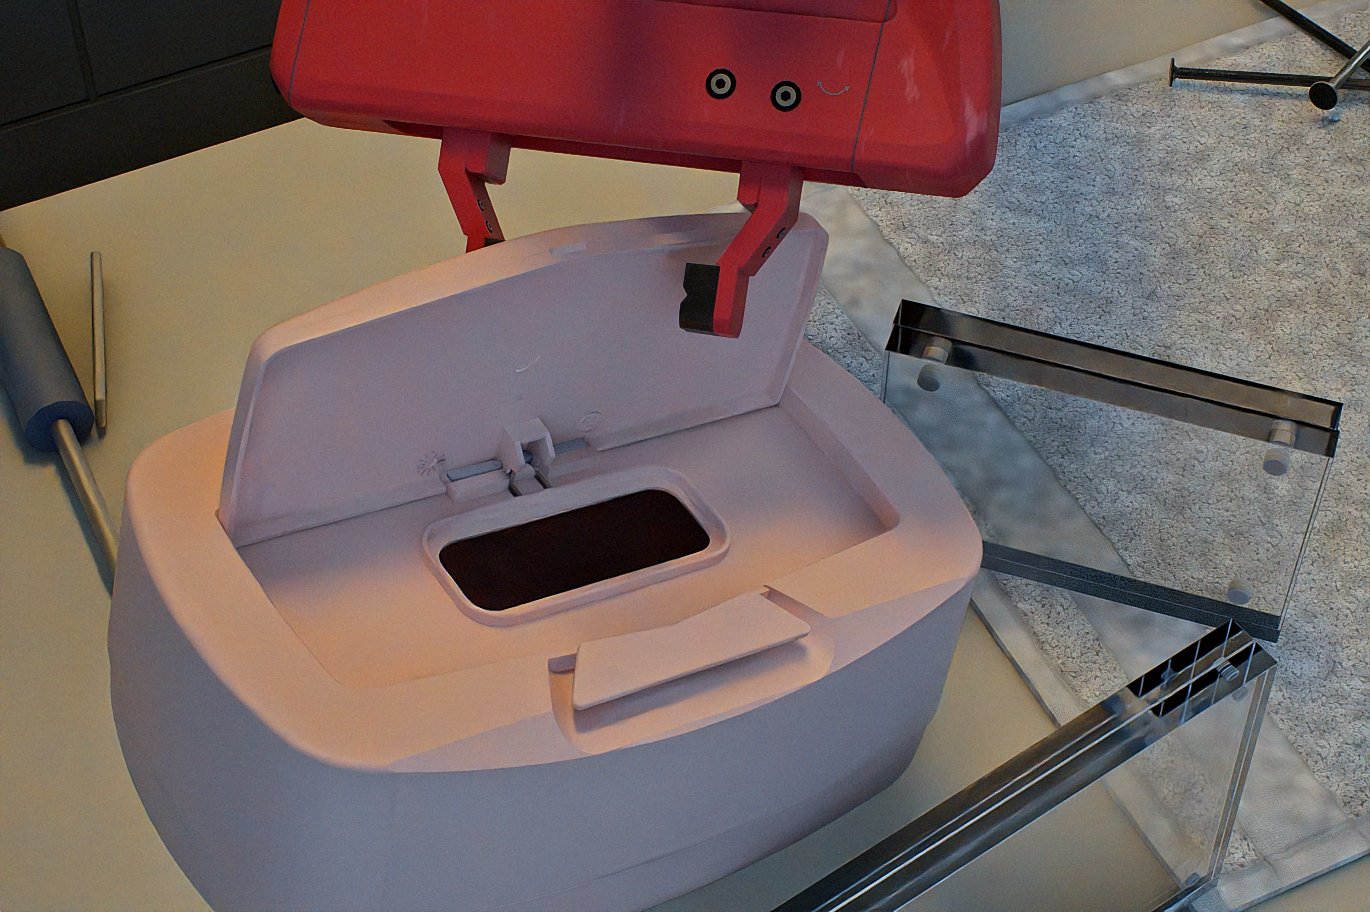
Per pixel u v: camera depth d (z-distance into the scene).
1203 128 1.087
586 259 0.675
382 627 0.668
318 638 0.661
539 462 0.726
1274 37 1.127
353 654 0.659
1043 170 1.069
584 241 0.676
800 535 0.729
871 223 1.048
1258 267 1.032
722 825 0.700
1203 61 1.115
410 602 0.677
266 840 0.643
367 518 0.700
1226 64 1.114
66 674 0.900
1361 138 1.083
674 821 0.685
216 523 0.673
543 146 0.715
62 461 0.965
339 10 0.698
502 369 0.697
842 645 0.691
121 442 0.971
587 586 0.695
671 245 0.691
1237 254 1.037
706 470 0.744
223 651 0.638
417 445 0.700
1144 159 1.074
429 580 0.685
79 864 0.849
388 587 0.680
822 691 0.691
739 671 0.680
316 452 0.678
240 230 1.048
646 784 0.667
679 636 0.671
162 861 0.850
